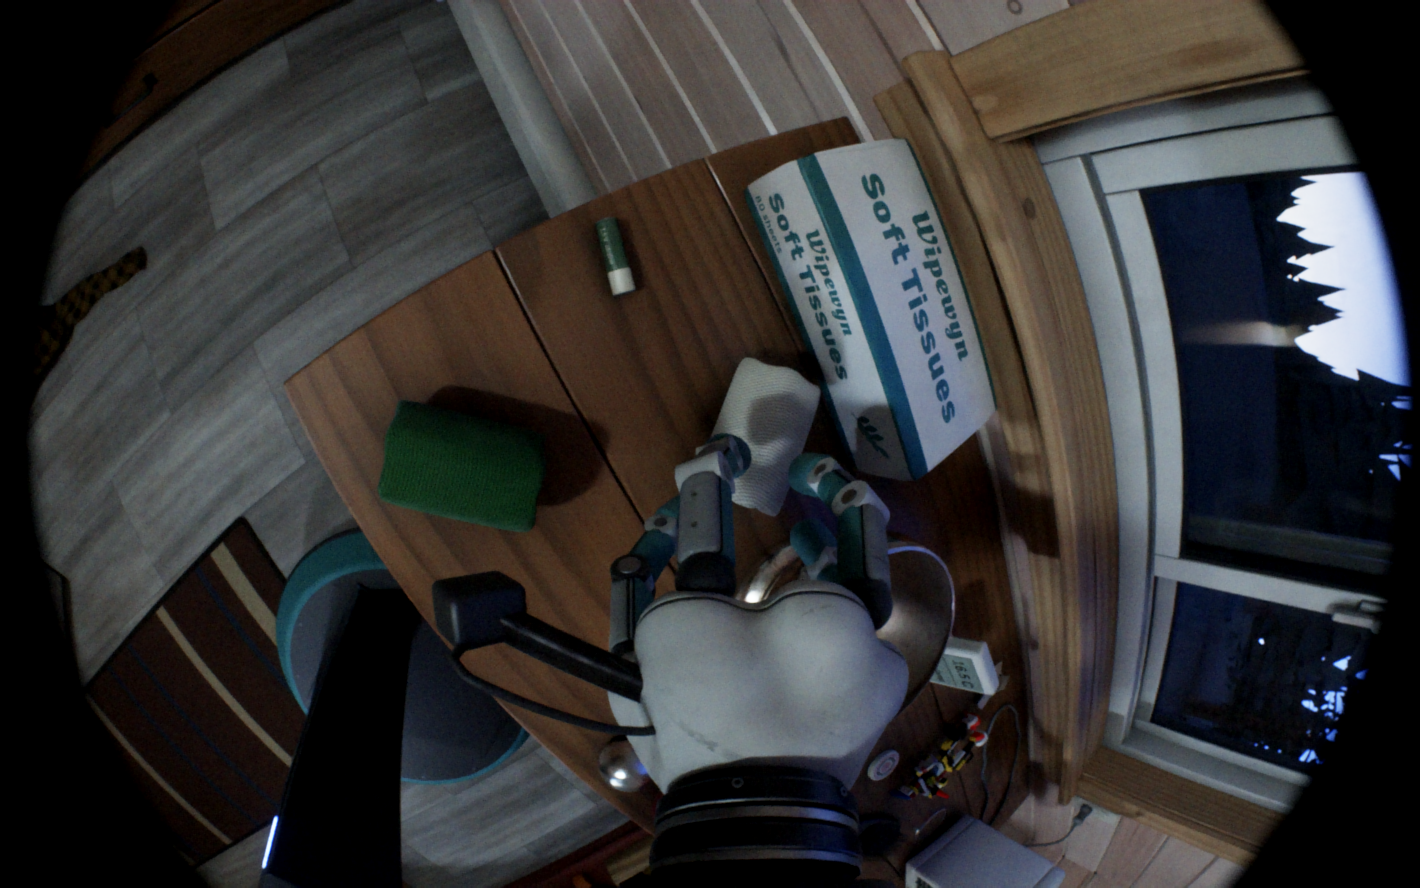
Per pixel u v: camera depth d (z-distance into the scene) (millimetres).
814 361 388
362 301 928
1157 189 275
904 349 340
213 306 738
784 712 129
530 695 313
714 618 145
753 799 107
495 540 301
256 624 809
